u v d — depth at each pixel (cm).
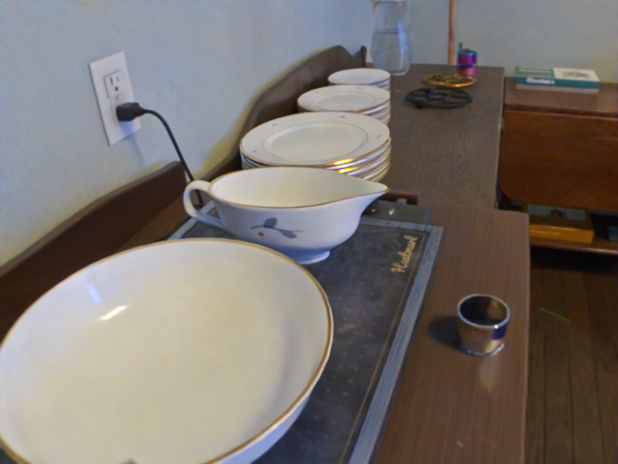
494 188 84.0
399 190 64.6
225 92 93.5
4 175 51.2
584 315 176.7
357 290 47.3
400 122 115.0
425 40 198.3
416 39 199.4
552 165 164.6
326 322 33.0
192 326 41.9
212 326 41.7
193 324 42.0
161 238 65.4
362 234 55.7
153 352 40.3
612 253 178.2
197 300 43.2
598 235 187.9
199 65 84.2
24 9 50.4
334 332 42.6
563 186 166.8
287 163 80.5
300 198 54.9
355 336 42.0
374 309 44.7
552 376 154.2
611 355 158.4
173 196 75.1
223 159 91.1
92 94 62.1
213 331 41.3
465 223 63.5
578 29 175.5
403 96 132.5
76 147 60.8
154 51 72.6
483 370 42.5
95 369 37.8
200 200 71.6
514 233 60.6
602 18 170.5
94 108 62.8
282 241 48.3
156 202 71.3
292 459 32.2
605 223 194.8
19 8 49.8
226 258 42.7
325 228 47.3
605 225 193.5
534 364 159.5
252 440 25.2
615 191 160.8
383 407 35.2
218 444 31.7
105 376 37.6
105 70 63.0
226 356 39.6
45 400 33.6
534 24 180.4
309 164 79.2
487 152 97.1
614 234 184.1
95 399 35.6
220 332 41.2
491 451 35.5
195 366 38.9
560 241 186.8
